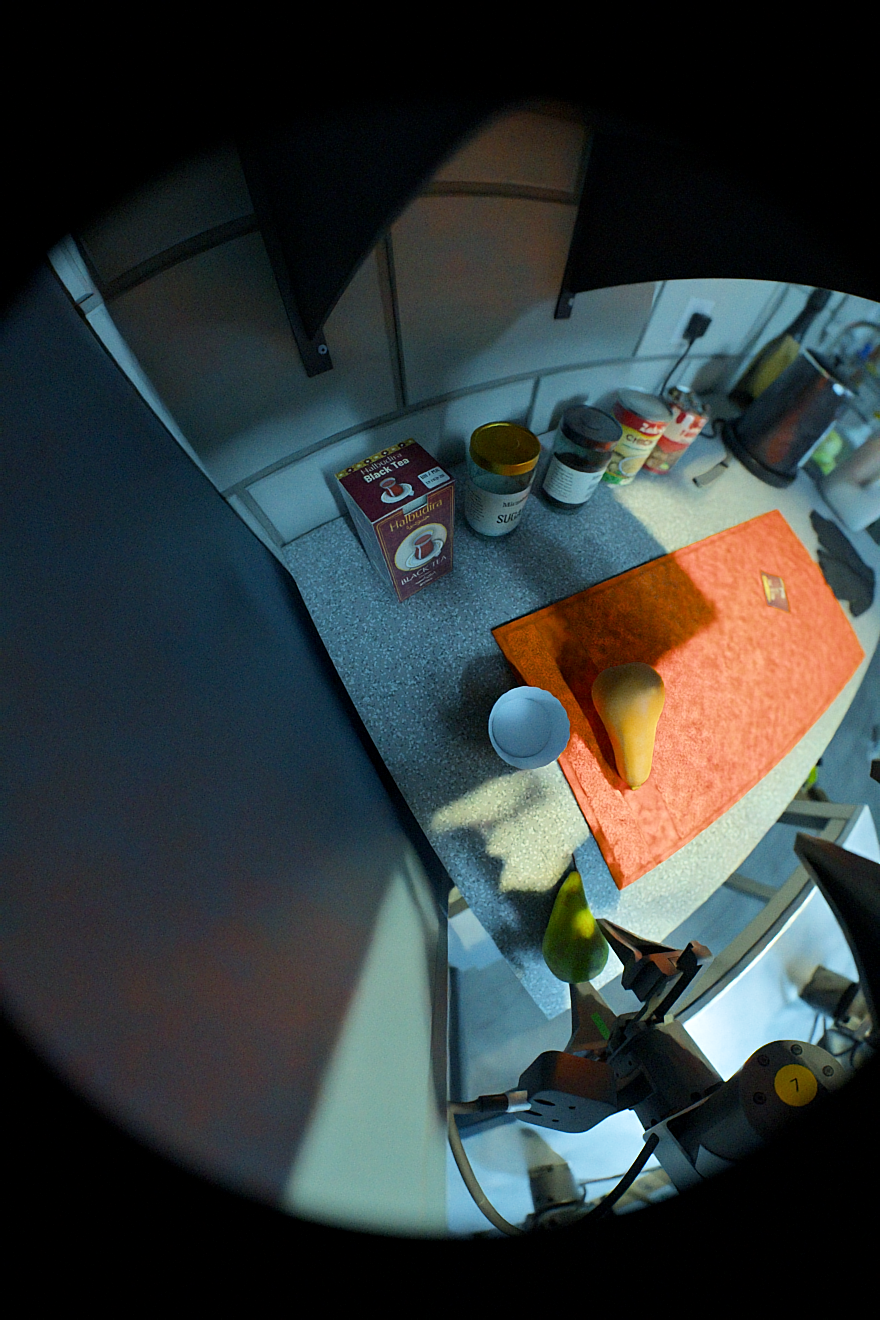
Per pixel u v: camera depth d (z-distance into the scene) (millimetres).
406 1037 84
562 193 121
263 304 140
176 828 65
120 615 79
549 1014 213
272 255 110
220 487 248
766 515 374
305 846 118
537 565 339
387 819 239
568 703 293
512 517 309
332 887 116
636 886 248
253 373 181
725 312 284
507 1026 852
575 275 198
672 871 250
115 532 89
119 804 53
